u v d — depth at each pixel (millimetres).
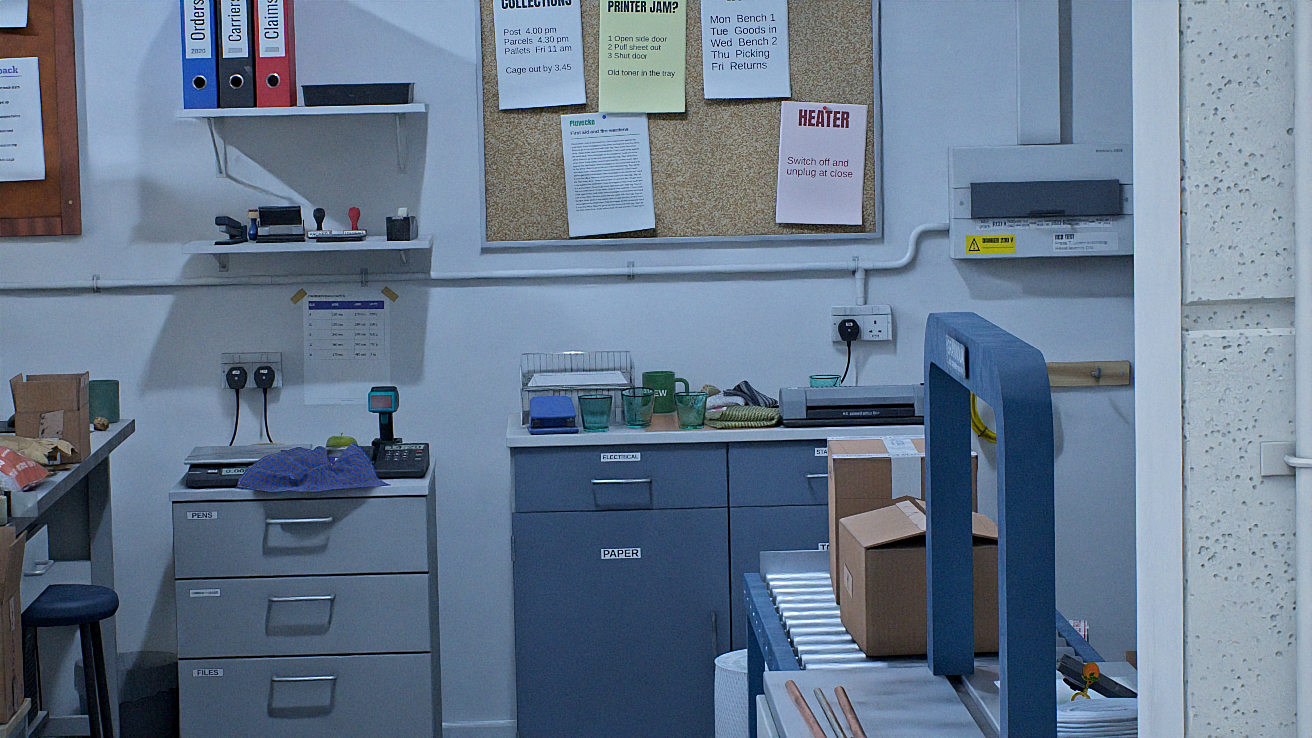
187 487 7436
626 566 7479
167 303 7908
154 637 7982
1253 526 1526
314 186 7894
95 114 7861
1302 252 1495
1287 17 1505
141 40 7848
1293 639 1532
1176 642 1546
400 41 7869
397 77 7876
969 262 7962
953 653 4753
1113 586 8048
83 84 7853
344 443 7797
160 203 7886
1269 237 1514
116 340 7912
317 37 7861
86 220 7884
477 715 8026
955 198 7849
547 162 7895
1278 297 1517
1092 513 8029
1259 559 1528
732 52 7883
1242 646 1531
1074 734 4104
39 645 7975
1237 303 1520
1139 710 1650
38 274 7892
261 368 7870
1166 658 1573
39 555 6276
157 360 7920
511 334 7942
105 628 7624
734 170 7911
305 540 7389
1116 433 8013
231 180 7886
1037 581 3956
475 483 7973
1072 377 7983
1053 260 7969
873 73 7897
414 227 7715
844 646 5021
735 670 6440
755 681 5722
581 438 7440
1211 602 1529
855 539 5004
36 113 7841
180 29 7849
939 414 4720
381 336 7930
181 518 7375
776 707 4550
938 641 4751
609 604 7485
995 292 7971
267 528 7383
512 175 7895
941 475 4729
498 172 7893
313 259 7910
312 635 7409
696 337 7958
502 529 7985
